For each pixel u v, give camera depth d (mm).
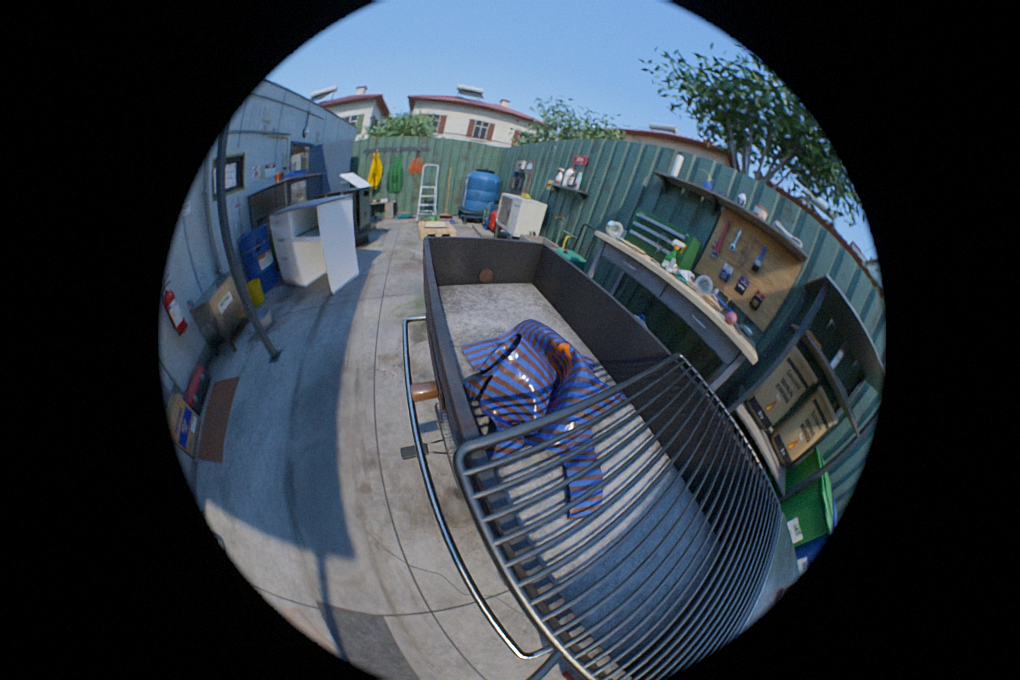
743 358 652
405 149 2749
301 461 501
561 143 2139
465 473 110
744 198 609
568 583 63
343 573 226
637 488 244
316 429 661
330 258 1238
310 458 542
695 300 851
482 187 3531
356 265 1650
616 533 186
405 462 762
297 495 369
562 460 131
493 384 271
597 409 258
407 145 2701
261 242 802
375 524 490
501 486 109
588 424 160
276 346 827
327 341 1069
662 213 1348
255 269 841
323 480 509
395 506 592
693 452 150
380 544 429
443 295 498
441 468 800
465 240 472
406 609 223
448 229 3011
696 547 143
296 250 1080
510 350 341
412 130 4046
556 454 274
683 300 958
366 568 308
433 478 752
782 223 437
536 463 258
